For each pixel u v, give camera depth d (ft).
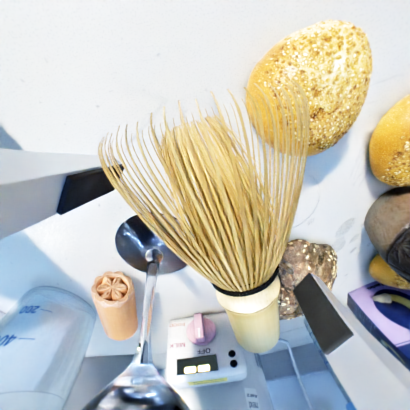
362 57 0.252
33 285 0.621
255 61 0.336
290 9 0.294
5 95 0.329
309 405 0.847
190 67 0.338
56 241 0.522
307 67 0.253
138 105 0.367
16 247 0.526
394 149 0.364
